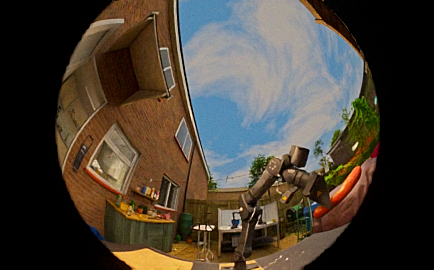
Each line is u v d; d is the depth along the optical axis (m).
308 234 0.548
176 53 2.753
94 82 0.543
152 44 0.708
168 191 2.542
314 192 0.141
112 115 0.951
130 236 0.330
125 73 1.088
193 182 4.957
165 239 0.911
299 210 1.780
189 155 4.738
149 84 1.221
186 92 3.938
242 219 0.318
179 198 3.015
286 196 0.211
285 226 2.060
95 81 0.542
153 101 2.090
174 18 1.813
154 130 2.157
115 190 0.790
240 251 0.196
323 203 0.096
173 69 2.975
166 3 1.171
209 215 2.935
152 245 0.540
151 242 0.572
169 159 2.803
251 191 0.370
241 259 0.155
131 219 0.535
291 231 1.464
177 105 3.535
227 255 0.976
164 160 2.509
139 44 0.789
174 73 3.091
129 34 0.517
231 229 1.492
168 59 2.490
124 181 1.099
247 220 0.290
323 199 0.103
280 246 0.813
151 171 1.866
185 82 3.759
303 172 0.208
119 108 1.094
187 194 3.824
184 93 3.835
